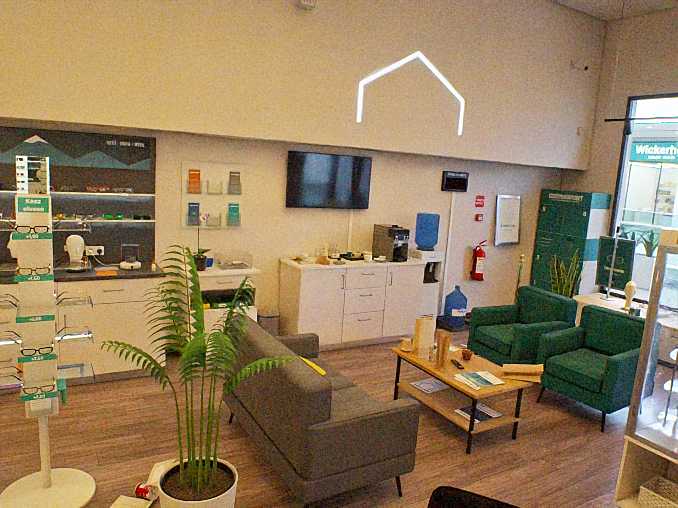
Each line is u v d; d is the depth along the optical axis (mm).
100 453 3110
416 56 5132
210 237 4812
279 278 5253
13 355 3698
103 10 3686
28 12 3454
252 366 2019
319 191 5233
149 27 3864
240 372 2069
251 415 3129
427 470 3184
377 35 4874
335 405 3040
